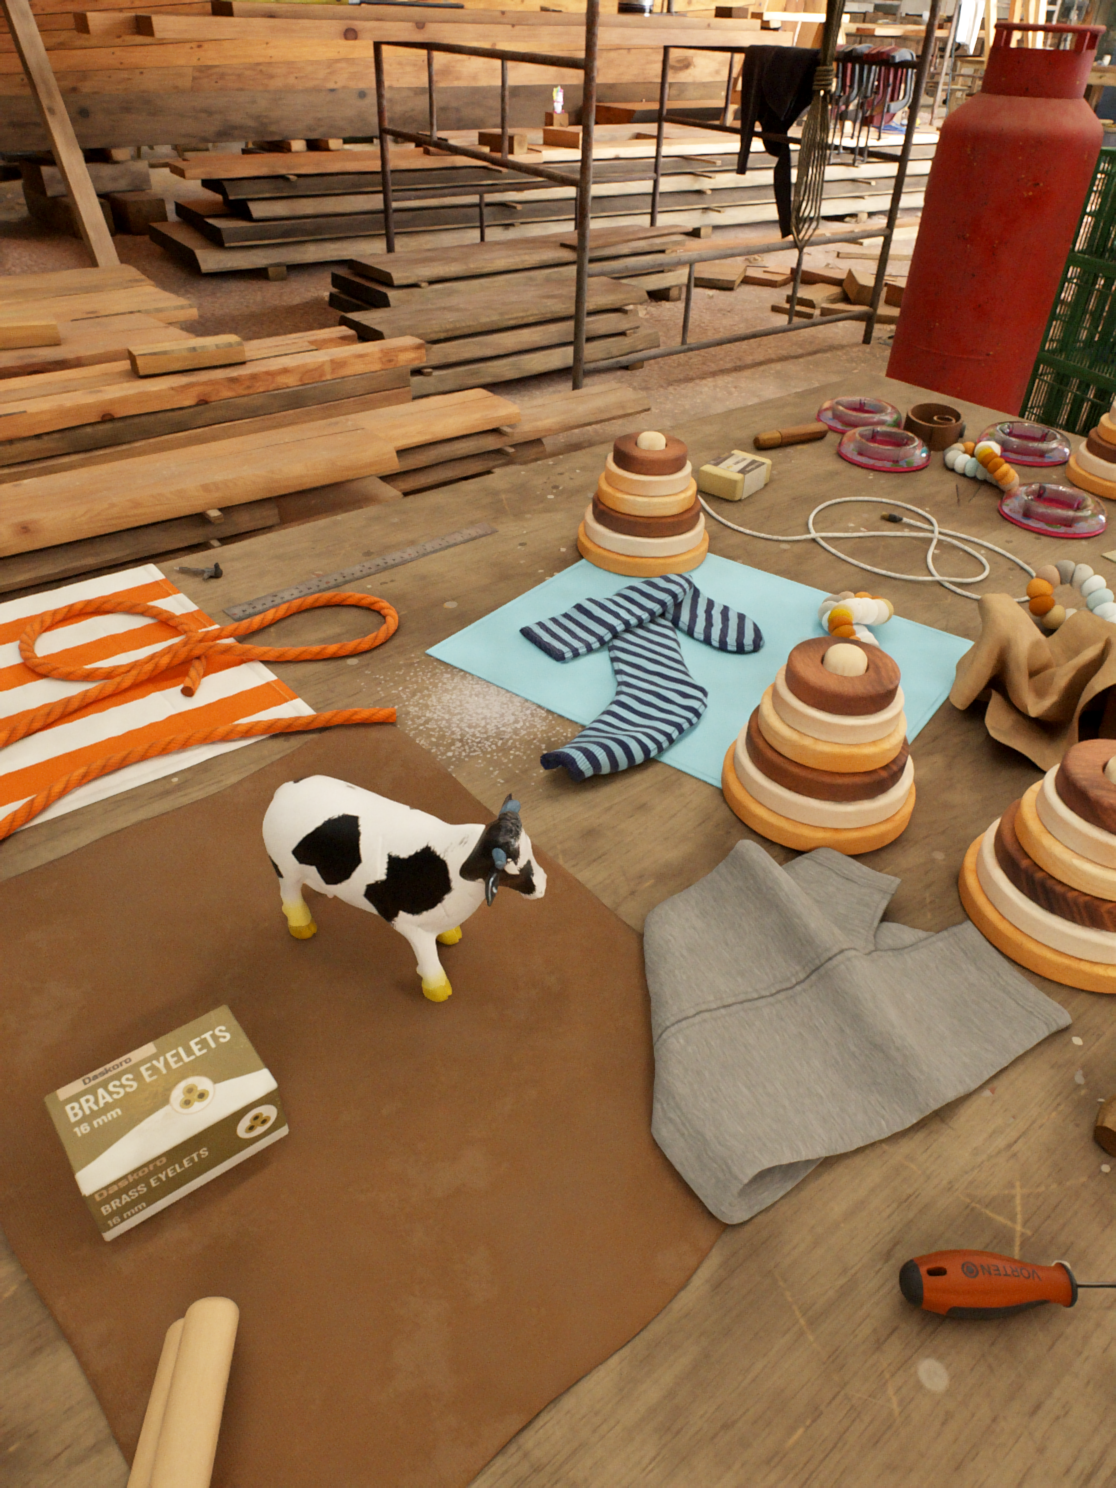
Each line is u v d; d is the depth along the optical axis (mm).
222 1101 473
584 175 3383
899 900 658
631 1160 501
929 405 1405
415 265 4472
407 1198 482
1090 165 2347
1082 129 2278
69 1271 450
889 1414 416
